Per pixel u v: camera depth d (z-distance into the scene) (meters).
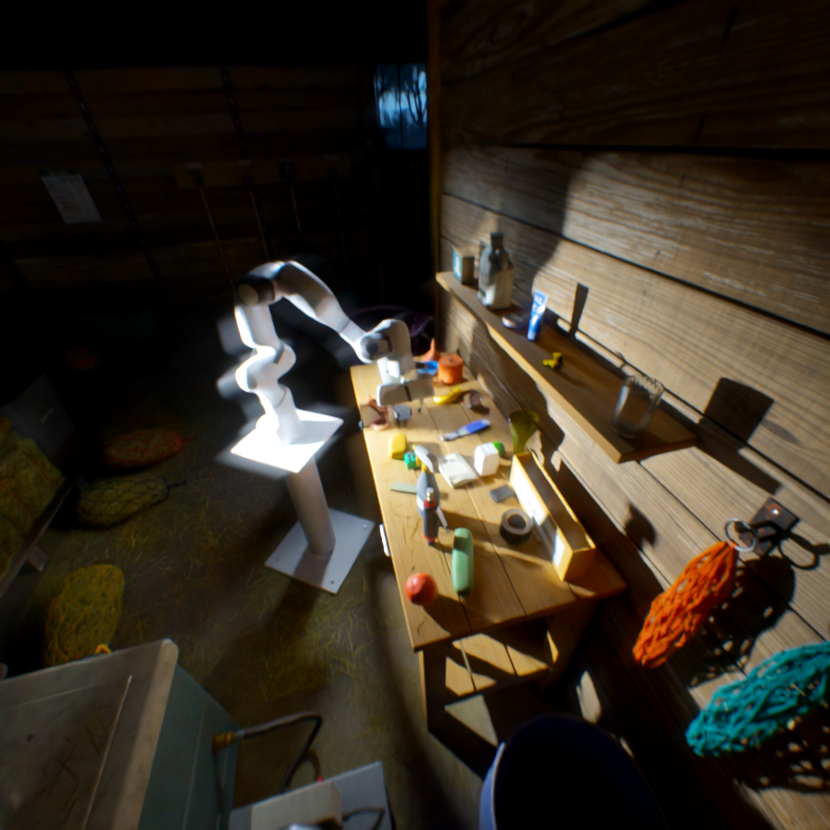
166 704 0.927
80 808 0.733
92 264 3.650
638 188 0.737
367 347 1.203
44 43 4.239
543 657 1.384
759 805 0.713
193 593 1.905
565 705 1.478
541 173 1.031
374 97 3.427
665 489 0.807
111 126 3.138
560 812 1.184
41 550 2.064
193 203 3.569
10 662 1.680
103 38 5.066
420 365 1.261
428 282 5.707
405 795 1.294
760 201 0.541
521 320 1.099
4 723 0.847
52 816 0.726
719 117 0.572
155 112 3.155
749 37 0.518
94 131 3.128
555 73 0.906
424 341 4.099
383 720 1.462
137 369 3.843
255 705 1.517
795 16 0.468
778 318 0.558
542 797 1.247
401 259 6.823
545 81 0.946
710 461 0.687
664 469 0.794
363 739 1.419
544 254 1.082
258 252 3.937
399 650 1.658
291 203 3.761
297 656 1.655
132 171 3.332
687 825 0.917
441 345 2.309
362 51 3.232
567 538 1.046
